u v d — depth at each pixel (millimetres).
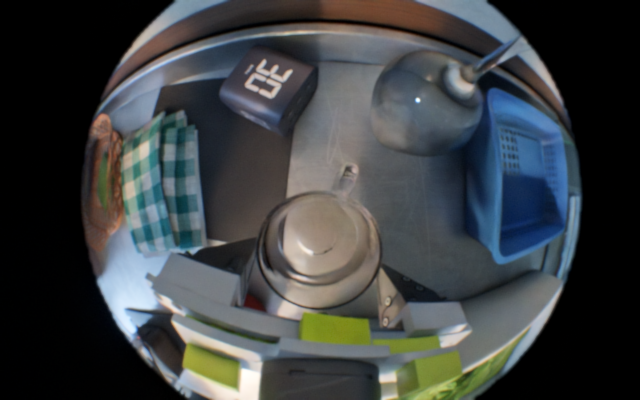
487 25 117
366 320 91
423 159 234
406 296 137
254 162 220
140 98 206
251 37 160
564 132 206
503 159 239
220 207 219
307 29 161
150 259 219
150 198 196
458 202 239
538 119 179
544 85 152
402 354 87
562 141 175
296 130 225
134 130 201
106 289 209
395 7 141
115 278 213
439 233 239
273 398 55
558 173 204
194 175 213
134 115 207
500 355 180
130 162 191
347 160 229
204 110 213
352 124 228
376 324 221
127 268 216
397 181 233
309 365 69
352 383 64
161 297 76
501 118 215
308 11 157
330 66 223
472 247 243
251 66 156
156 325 212
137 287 218
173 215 200
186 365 64
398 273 167
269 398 56
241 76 156
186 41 160
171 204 199
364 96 227
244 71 156
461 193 238
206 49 160
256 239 167
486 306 208
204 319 80
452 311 117
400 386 77
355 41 177
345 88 225
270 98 158
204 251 121
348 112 227
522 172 242
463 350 141
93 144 190
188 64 178
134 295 218
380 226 234
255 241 163
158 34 112
